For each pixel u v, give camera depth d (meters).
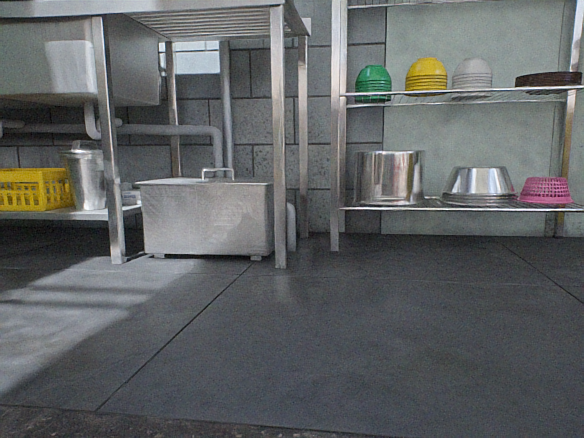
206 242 1.618
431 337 0.947
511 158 1.992
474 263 1.558
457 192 1.723
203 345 0.917
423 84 1.621
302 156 1.962
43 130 2.077
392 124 2.041
